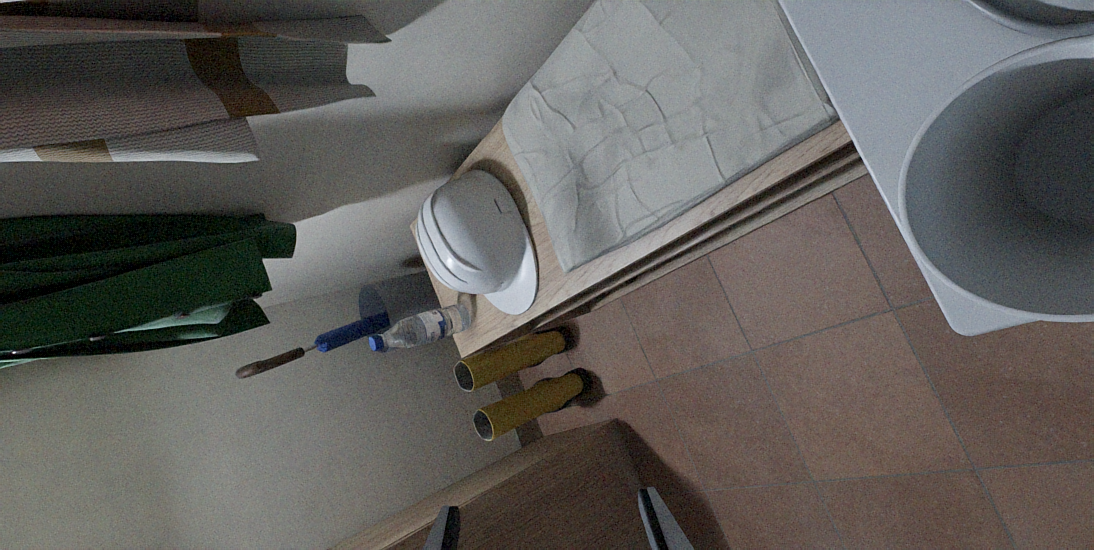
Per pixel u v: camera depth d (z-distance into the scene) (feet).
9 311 2.385
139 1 1.640
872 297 3.311
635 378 4.935
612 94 2.448
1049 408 2.801
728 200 2.230
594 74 2.435
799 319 3.680
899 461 3.403
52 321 2.461
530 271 3.254
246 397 4.757
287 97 1.959
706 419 4.443
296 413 4.929
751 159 2.075
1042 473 2.882
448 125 3.201
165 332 2.893
